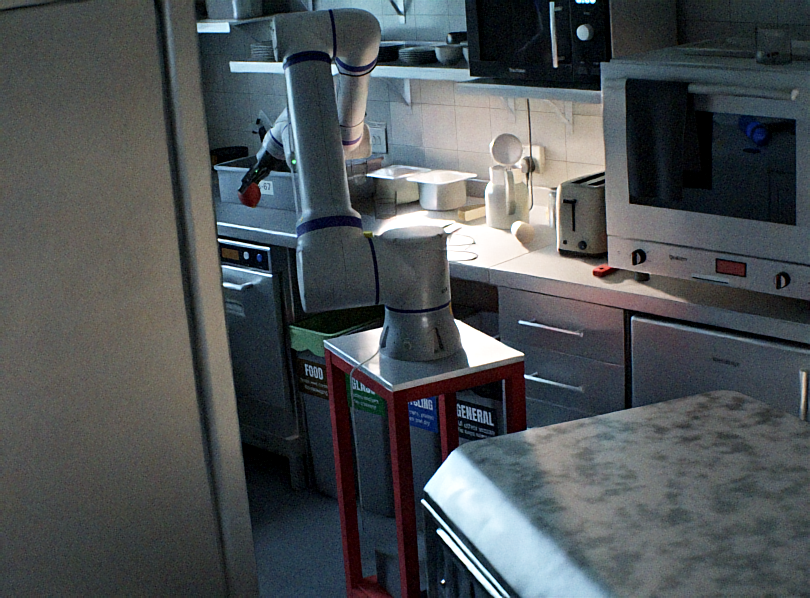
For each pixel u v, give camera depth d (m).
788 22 3.395
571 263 3.507
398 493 3.045
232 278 4.350
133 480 1.603
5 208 1.417
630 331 3.293
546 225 3.928
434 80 4.370
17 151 1.416
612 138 3.166
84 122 1.473
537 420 3.560
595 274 3.369
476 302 4.503
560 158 4.084
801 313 2.954
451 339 3.125
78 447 1.537
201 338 1.650
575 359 3.409
